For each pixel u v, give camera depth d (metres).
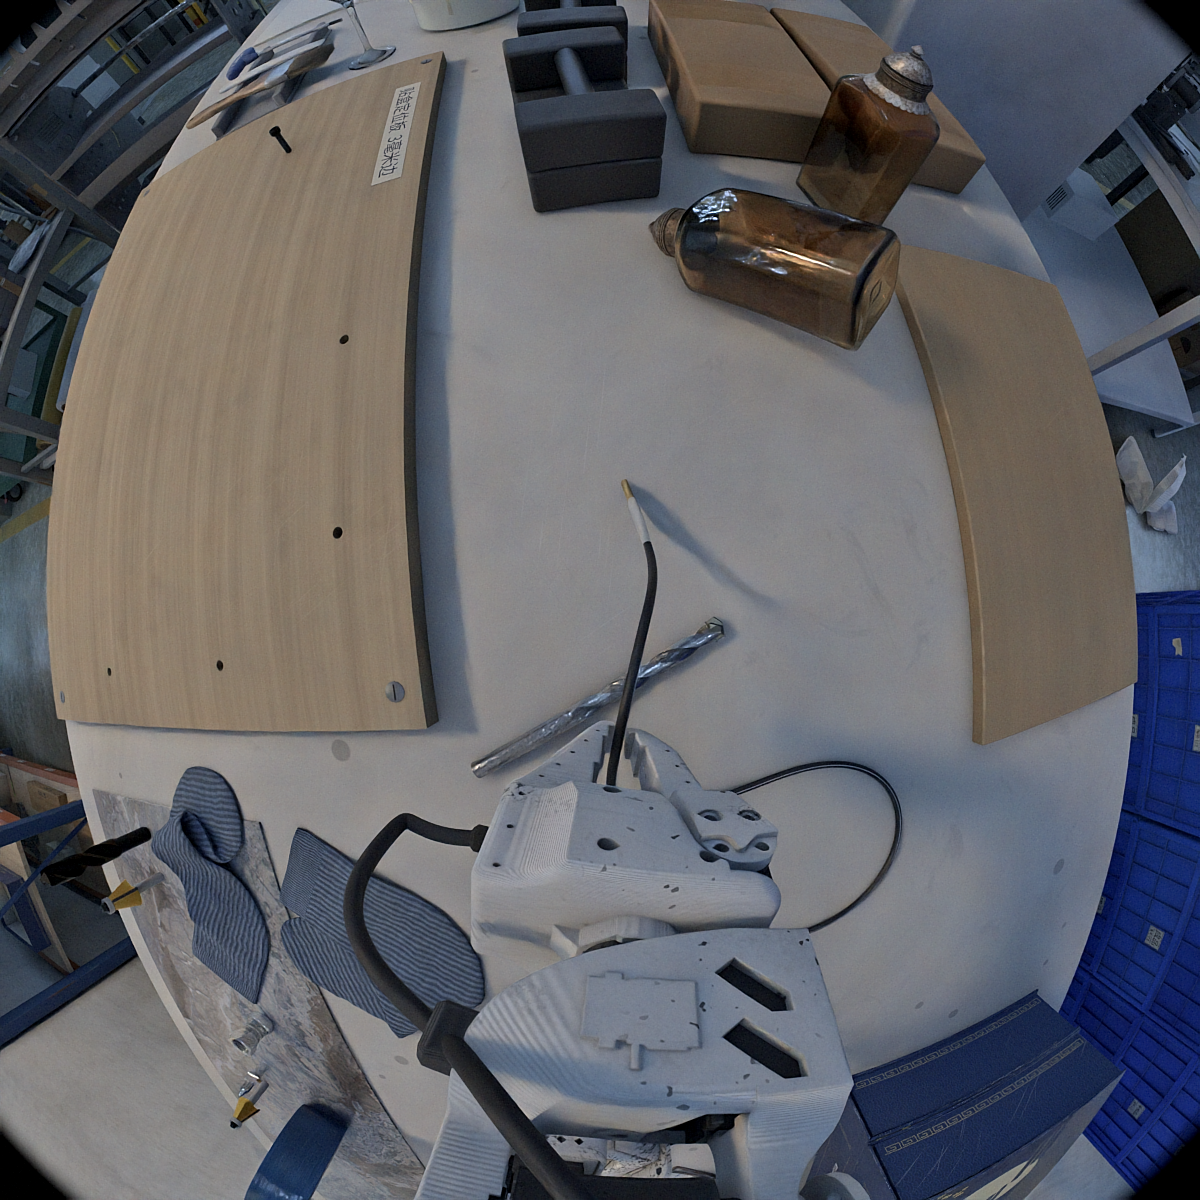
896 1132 0.156
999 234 0.249
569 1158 0.118
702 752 0.243
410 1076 0.238
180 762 0.251
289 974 0.241
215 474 0.238
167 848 0.228
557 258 0.255
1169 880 0.510
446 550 0.250
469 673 0.248
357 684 0.231
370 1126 0.233
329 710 0.231
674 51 0.211
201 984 0.242
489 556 0.250
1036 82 0.250
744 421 0.248
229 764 0.250
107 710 0.236
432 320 0.256
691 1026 0.056
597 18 0.188
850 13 0.266
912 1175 0.113
